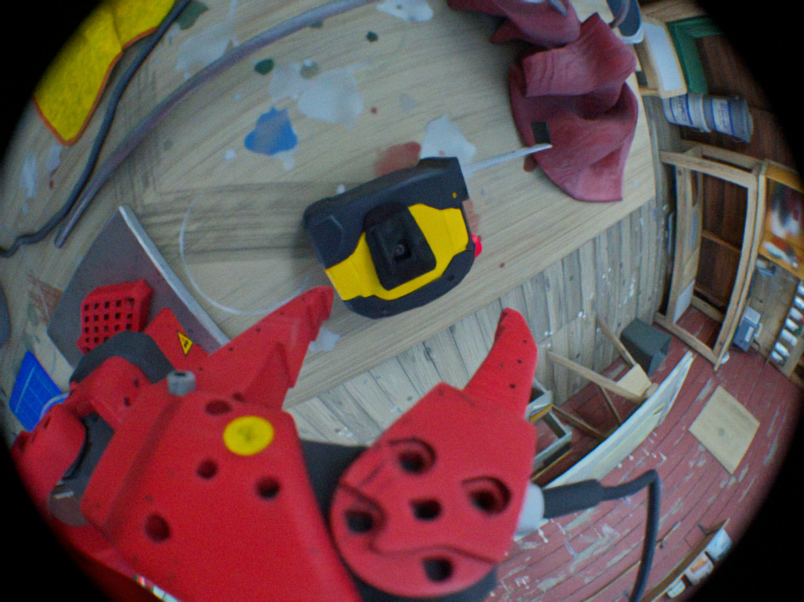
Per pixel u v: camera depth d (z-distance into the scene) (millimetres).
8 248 70
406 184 125
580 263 1469
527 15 96
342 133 145
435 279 151
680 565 524
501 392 58
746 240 840
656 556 722
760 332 1049
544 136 141
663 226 1625
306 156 145
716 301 1604
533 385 1689
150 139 109
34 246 89
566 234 217
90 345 115
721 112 690
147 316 138
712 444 1005
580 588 863
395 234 131
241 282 164
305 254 169
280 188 149
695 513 749
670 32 538
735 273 1324
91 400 52
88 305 110
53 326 109
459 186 131
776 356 808
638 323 1891
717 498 687
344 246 129
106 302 113
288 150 141
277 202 152
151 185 121
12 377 96
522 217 199
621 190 210
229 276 160
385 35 123
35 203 78
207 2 78
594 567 939
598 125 139
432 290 151
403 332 212
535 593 983
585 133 143
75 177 93
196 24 84
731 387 1161
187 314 149
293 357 76
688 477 991
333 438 1505
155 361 86
